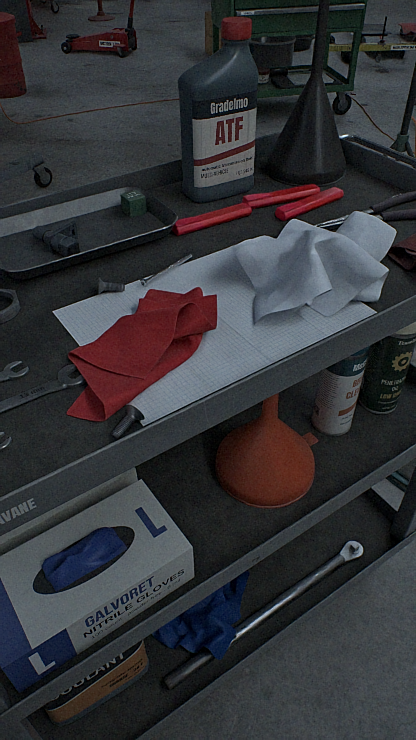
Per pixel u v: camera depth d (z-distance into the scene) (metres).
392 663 1.114
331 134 0.830
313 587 1.093
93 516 0.705
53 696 0.619
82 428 0.489
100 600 0.624
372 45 4.207
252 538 0.763
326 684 1.087
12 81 3.865
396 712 1.050
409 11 6.064
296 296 0.581
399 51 4.768
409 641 1.145
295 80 3.465
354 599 1.212
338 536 1.175
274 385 0.515
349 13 3.142
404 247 0.679
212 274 0.671
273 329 0.590
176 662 0.992
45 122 3.531
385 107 3.671
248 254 0.618
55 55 4.807
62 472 0.415
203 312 0.594
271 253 0.616
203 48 4.931
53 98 3.901
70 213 0.759
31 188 2.800
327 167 0.840
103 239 0.714
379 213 0.784
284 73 3.661
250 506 0.801
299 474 0.798
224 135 0.760
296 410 0.941
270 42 4.064
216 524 0.780
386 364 0.860
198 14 6.079
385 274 0.615
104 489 0.773
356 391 0.840
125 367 0.532
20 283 0.662
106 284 0.636
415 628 1.165
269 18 3.075
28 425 0.492
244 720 1.043
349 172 0.890
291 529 0.742
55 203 0.778
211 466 0.855
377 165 0.868
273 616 1.051
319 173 0.840
